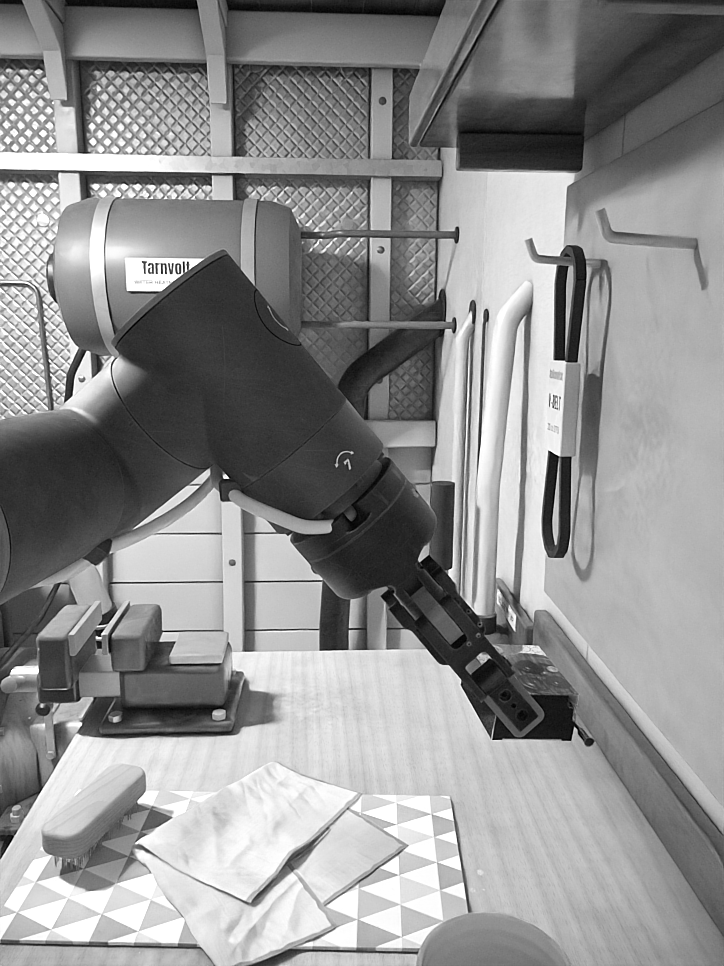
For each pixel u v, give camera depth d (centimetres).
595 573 76.7
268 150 182.0
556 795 67.5
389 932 51.8
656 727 66.2
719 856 52.4
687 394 57.3
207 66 168.5
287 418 39.4
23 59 175.4
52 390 190.5
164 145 180.6
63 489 34.4
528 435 106.7
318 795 66.3
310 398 40.1
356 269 188.4
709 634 54.2
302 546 42.6
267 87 179.2
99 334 155.9
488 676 40.6
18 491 31.4
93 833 57.3
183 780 69.3
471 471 147.3
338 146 182.6
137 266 149.0
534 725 44.0
